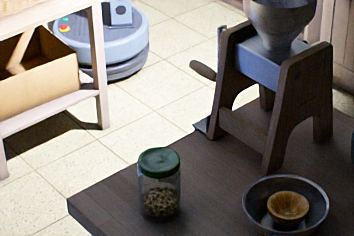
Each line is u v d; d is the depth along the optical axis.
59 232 2.523
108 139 2.957
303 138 1.467
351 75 3.061
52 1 2.653
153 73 3.358
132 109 3.126
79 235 2.511
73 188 2.713
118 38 3.185
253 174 1.378
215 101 1.427
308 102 1.351
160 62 3.436
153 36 3.640
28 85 2.726
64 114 3.103
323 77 1.348
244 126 1.384
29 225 2.551
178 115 3.086
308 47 1.345
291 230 1.252
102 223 1.275
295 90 1.303
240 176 1.374
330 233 1.245
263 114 1.536
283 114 1.312
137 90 3.245
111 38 3.186
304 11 1.244
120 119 3.068
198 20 3.772
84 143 2.937
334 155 1.421
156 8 3.890
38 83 2.751
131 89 3.252
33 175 2.776
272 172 1.378
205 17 3.798
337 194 1.327
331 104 1.413
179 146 1.451
